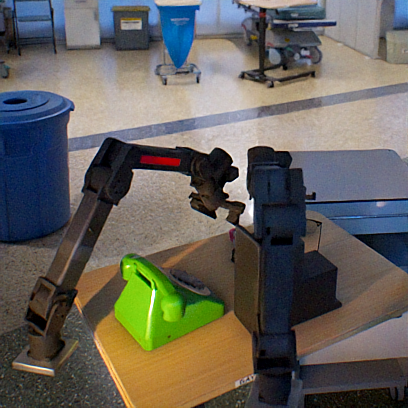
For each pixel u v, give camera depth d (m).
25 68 6.992
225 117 5.434
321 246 1.665
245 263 1.281
